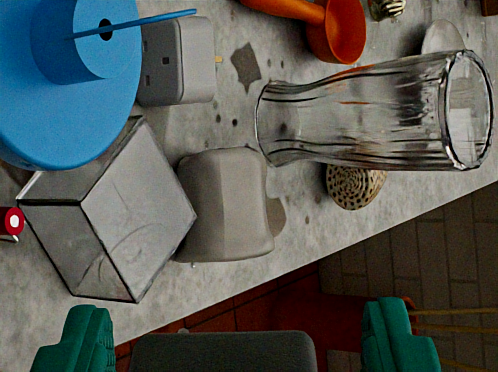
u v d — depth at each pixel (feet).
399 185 3.356
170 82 2.366
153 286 2.512
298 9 2.809
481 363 6.755
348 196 2.968
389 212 3.309
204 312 6.745
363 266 7.363
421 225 6.943
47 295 2.263
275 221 2.868
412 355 0.735
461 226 6.711
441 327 6.160
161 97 2.393
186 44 2.350
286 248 2.905
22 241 2.213
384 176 3.077
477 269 6.670
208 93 2.411
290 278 7.433
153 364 0.509
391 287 7.209
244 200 2.444
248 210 2.451
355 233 3.163
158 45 2.387
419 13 3.466
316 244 3.012
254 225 2.460
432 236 6.891
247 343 0.527
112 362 0.847
